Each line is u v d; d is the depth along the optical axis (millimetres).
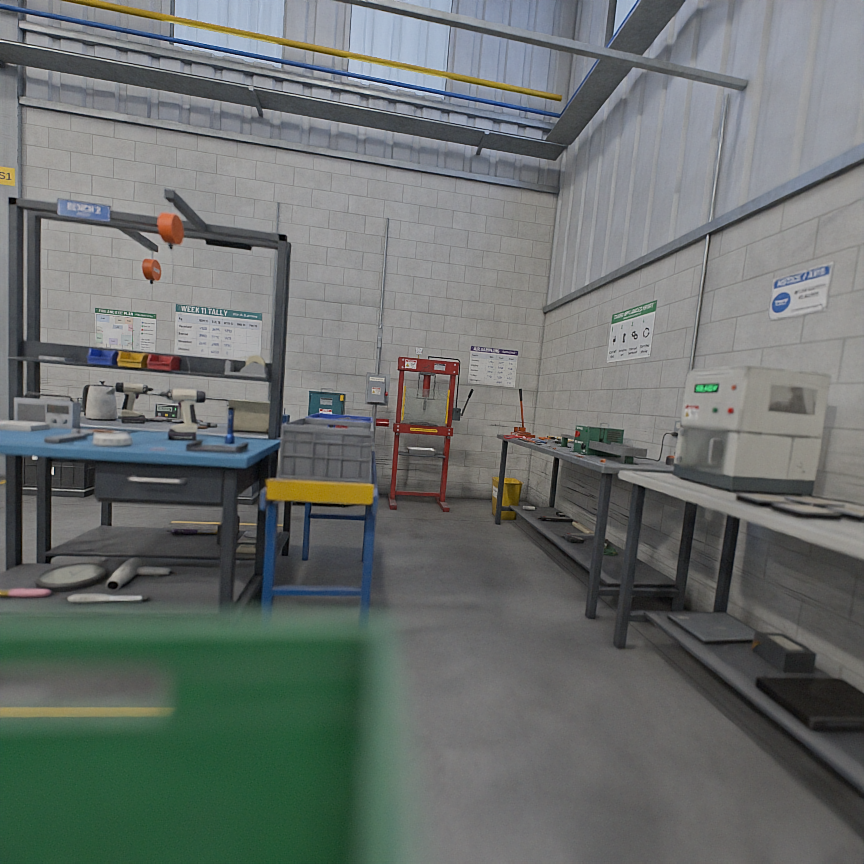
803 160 2174
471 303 5135
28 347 2073
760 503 1482
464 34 4831
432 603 2501
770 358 2249
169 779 266
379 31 4791
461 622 2312
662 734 1611
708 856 1170
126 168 4471
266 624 267
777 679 1605
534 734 1557
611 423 3679
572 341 4509
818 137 2080
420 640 2105
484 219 5061
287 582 2616
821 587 1924
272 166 4672
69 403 2009
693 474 1952
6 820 254
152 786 265
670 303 3045
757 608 2223
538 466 5167
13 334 2037
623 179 3760
